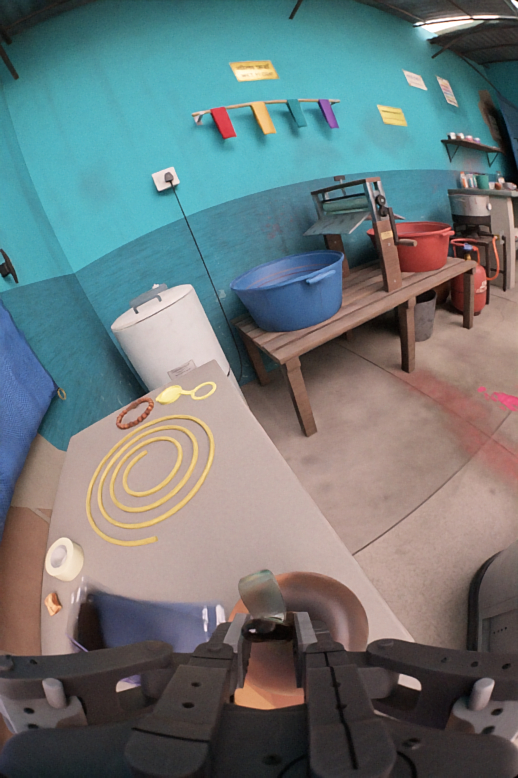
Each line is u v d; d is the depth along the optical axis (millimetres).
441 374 1063
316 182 1137
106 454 402
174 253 1108
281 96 830
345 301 1046
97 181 822
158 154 854
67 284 848
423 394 1021
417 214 1407
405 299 921
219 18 426
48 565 222
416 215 1409
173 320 856
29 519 271
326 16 452
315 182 1136
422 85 846
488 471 644
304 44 623
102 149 749
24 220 579
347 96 881
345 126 993
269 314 947
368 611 137
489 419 780
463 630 338
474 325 1230
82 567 234
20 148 567
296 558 193
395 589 521
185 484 300
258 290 863
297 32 556
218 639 73
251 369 1528
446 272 990
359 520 731
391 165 1183
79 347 762
